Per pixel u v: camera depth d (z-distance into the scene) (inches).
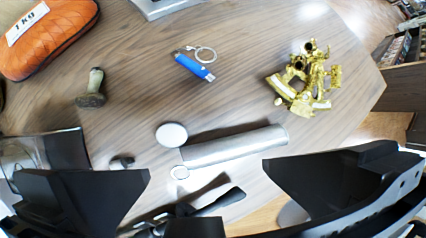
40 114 5.93
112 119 6.67
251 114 7.69
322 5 8.39
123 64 6.62
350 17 44.80
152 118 6.98
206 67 7.25
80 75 6.27
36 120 5.88
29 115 5.77
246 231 40.50
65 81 6.14
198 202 7.49
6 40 3.25
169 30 6.86
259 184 7.98
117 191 2.73
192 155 6.01
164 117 7.06
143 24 6.62
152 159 7.05
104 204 2.24
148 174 4.24
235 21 7.36
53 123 6.11
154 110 6.97
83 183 1.99
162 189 7.17
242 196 6.20
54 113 6.10
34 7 3.37
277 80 6.70
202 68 6.65
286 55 7.89
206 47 7.06
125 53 6.60
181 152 6.11
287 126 8.05
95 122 6.54
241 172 7.77
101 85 6.50
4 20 3.68
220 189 7.64
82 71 6.28
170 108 7.08
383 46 43.36
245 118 7.65
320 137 8.49
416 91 24.58
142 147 6.95
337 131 8.73
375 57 41.09
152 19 6.53
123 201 2.78
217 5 7.15
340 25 8.68
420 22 34.32
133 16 6.49
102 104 5.91
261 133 6.63
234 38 7.39
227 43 7.35
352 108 8.92
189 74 7.14
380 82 9.62
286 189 3.18
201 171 7.44
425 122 44.69
